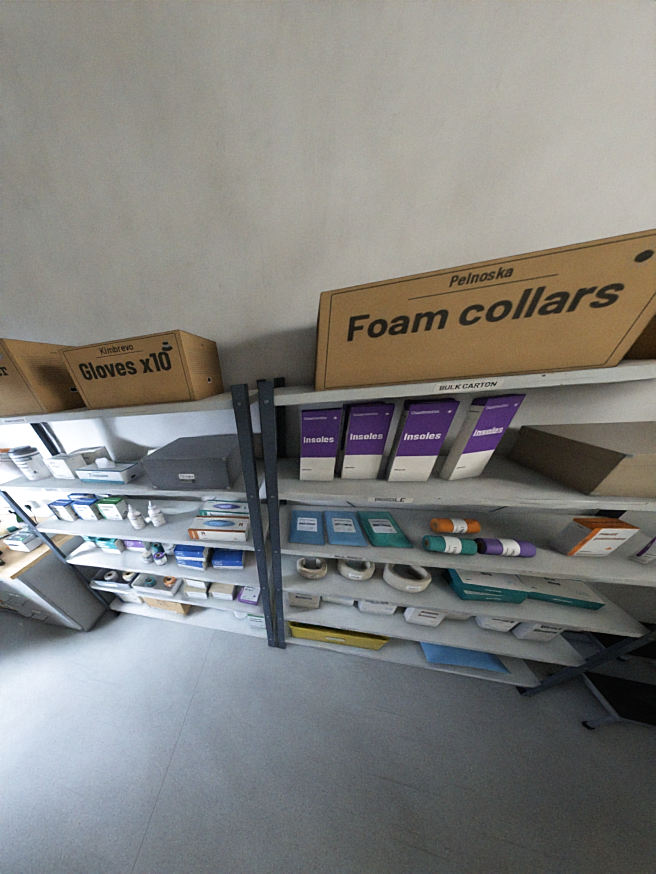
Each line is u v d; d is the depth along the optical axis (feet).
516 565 2.438
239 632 4.947
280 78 1.697
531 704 3.799
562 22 1.393
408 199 1.894
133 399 2.294
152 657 5.027
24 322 3.179
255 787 3.307
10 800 3.417
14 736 4.065
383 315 1.500
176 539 3.417
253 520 2.779
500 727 3.601
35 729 4.123
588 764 3.208
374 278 2.206
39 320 3.119
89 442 4.245
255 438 3.477
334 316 1.560
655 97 1.463
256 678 4.494
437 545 2.617
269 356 2.788
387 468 2.479
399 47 1.540
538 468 2.330
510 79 1.525
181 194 2.149
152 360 2.031
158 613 5.516
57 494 5.443
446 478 2.375
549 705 3.768
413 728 3.682
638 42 1.382
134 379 2.167
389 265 2.135
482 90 1.566
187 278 2.510
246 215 2.140
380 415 2.157
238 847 2.898
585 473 1.930
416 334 1.517
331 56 1.607
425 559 2.628
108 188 2.229
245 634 4.942
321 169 1.898
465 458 2.218
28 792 3.470
